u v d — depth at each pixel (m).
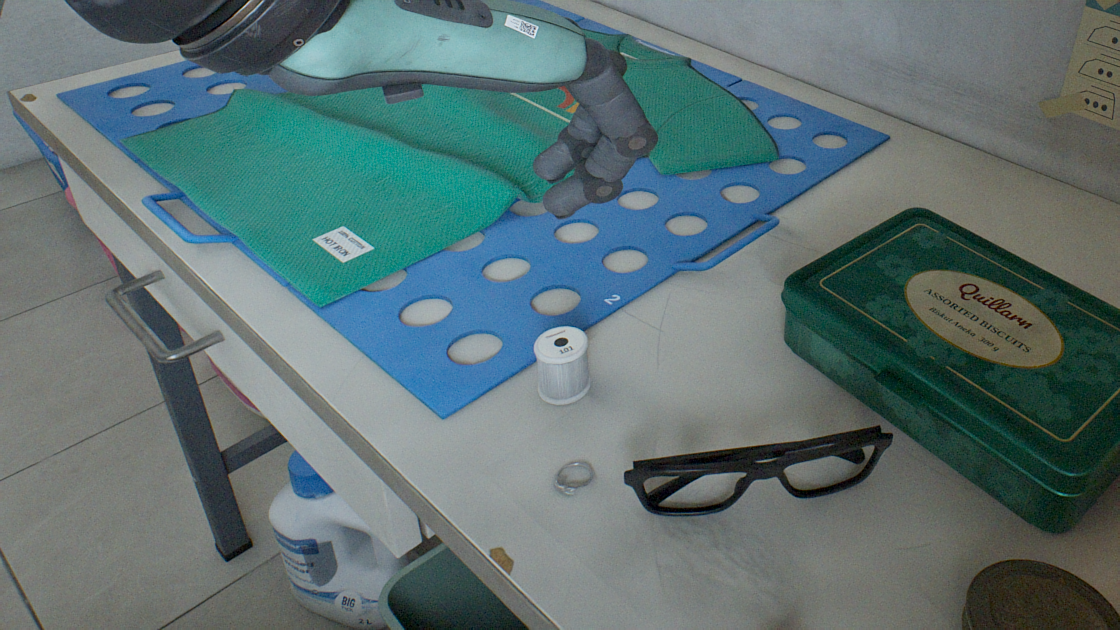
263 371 0.661
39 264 1.732
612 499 0.501
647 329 0.627
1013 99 0.861
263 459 1.358
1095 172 0.832
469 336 0.611
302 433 0.650
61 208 1.897
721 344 0.618
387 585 0.973
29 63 1.988
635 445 0.536
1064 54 0.812
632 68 0.991
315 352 0.590
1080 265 0.722
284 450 1.375
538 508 0.494
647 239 0.715
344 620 1.128
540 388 0.564
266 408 0.693
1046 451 0.480
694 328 0.631
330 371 0.576
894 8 0.912
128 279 0.985
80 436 1.378
